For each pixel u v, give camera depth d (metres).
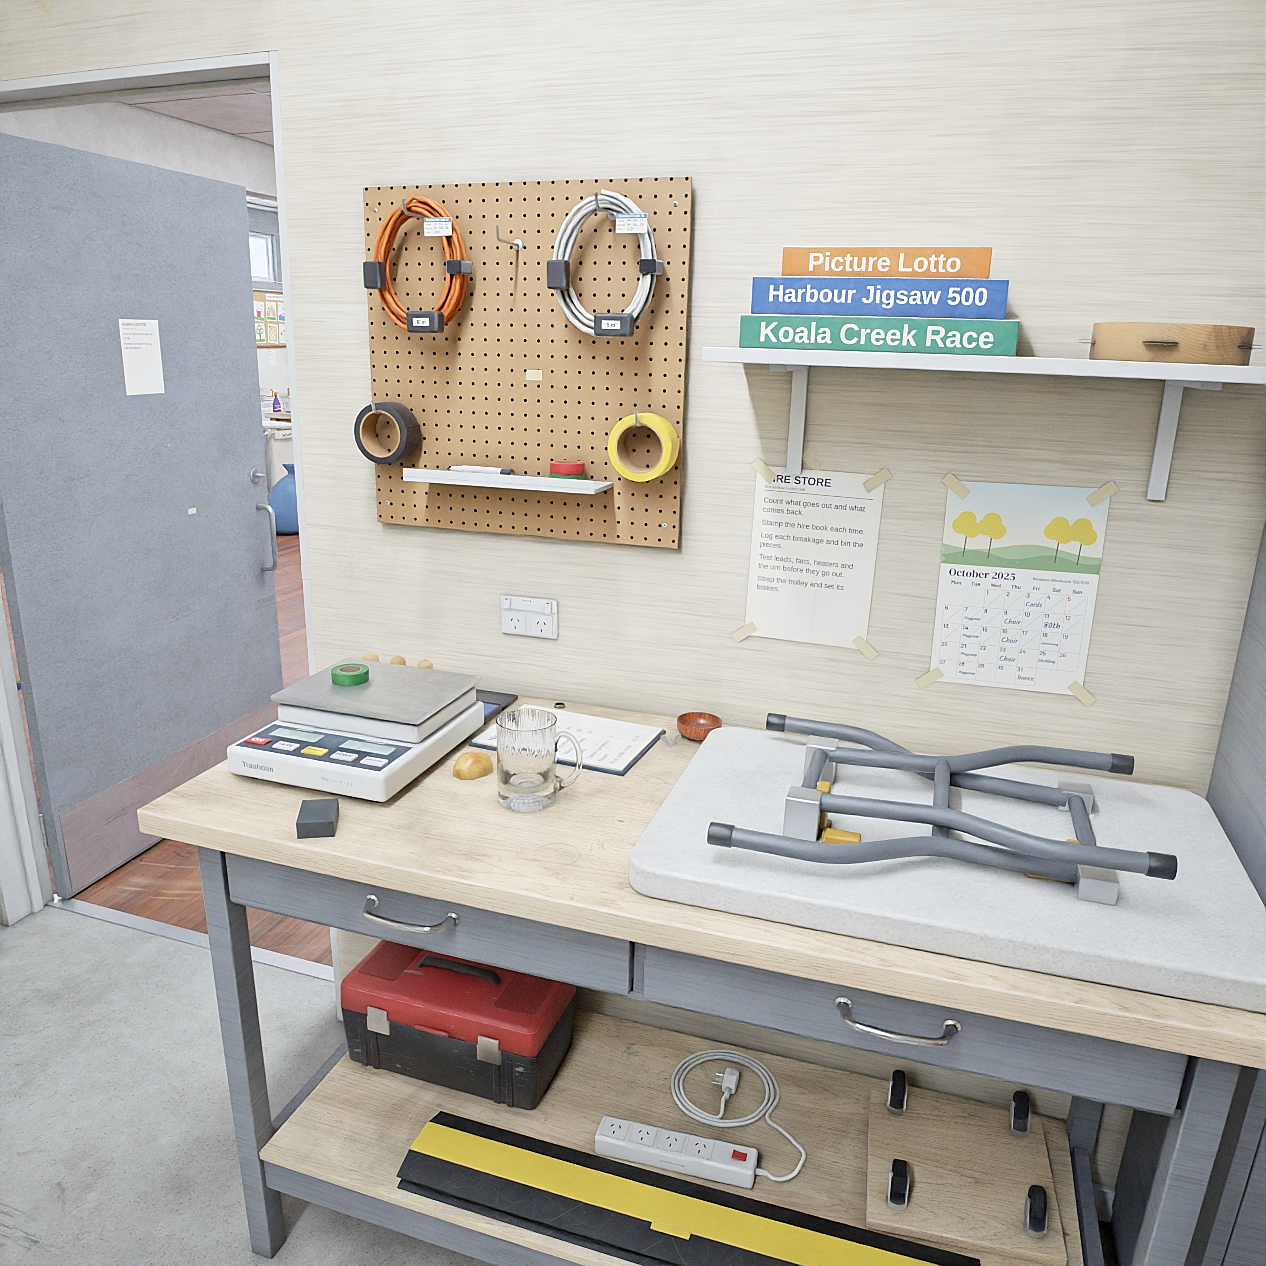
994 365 1.227
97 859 2.820
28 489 2.468
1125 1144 1.739
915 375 1.511
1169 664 1.506
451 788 1.486
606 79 1.536
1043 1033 1.101
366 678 1.626
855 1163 1.616
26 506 2.467
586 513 1.723
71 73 1.838
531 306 1.653
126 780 2.901
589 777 1.537
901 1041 1.110
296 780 1.443
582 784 1.512
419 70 1.625
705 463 1.654
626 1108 1.727
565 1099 1.744
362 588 1.941
